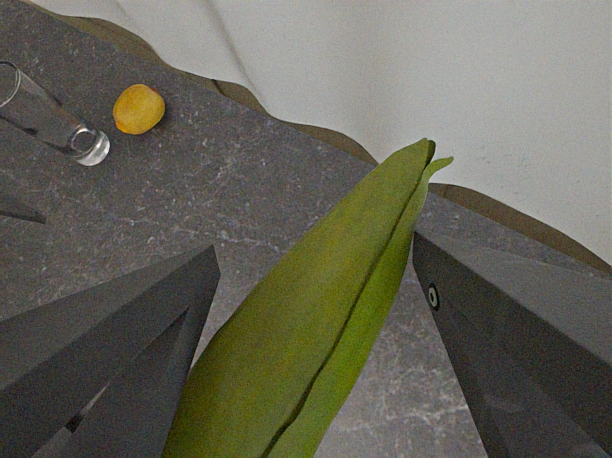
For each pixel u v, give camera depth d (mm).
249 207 421
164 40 427
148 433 71
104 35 860
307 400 81
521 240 368
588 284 56
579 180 285
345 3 240
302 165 423
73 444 69
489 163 330
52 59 520
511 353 57
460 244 81
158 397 74
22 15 549
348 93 339
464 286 71
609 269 566
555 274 61
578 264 355
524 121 263
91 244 442
